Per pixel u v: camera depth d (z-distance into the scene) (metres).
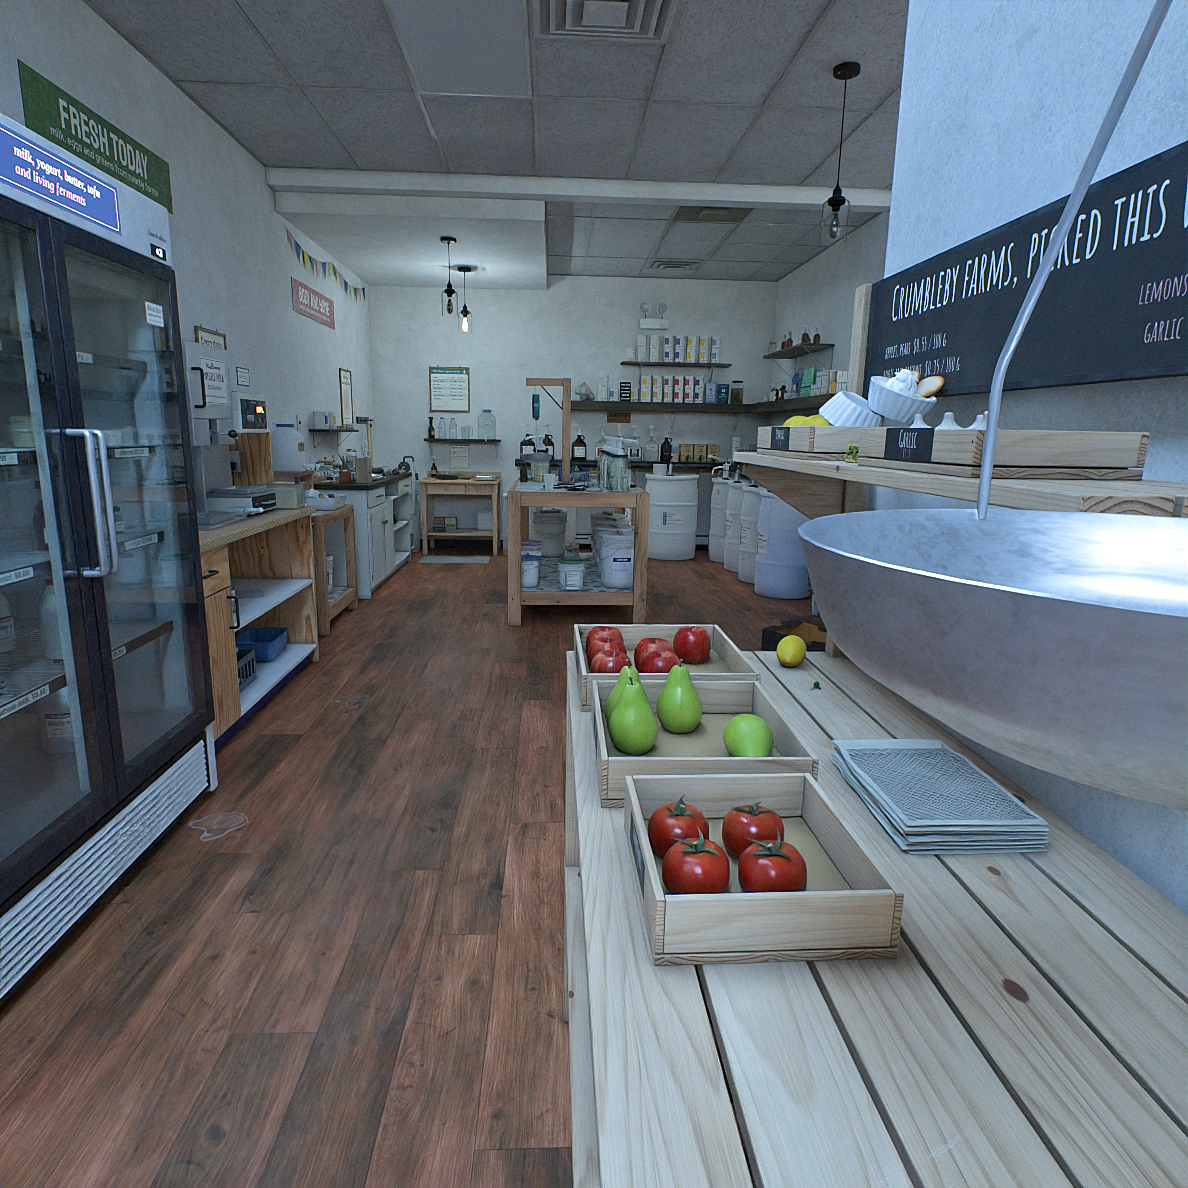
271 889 2.222
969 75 1.188
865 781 0.958
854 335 1.481
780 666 1.520
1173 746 0.173
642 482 8.580
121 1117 1.485
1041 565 0.380
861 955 0.672
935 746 1.052
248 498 3.615
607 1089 0.536
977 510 0.384
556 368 8.274
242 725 3.419
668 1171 0.477
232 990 1.823
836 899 0.659
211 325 4.315
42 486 1.918
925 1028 0.597
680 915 0.651
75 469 1.920
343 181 5.135
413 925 2.073
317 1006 1.778
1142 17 0.839
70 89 3.044
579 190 5.222
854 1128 0.509
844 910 0.662
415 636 4.942
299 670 4.190
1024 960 0.676
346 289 7.081
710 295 8.198
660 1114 0.517
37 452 1.789
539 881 2.286
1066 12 0.964
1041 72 1.013
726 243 6.599
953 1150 0.495
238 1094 1.540
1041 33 1.013
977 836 0.851
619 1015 0.604
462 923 2.085
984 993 0.635
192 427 3.072
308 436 6.045
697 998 0.624
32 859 1.770
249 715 3.498
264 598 3.766
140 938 2.001
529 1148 1.436
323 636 4.902
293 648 4.246
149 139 3.640
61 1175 1.369
